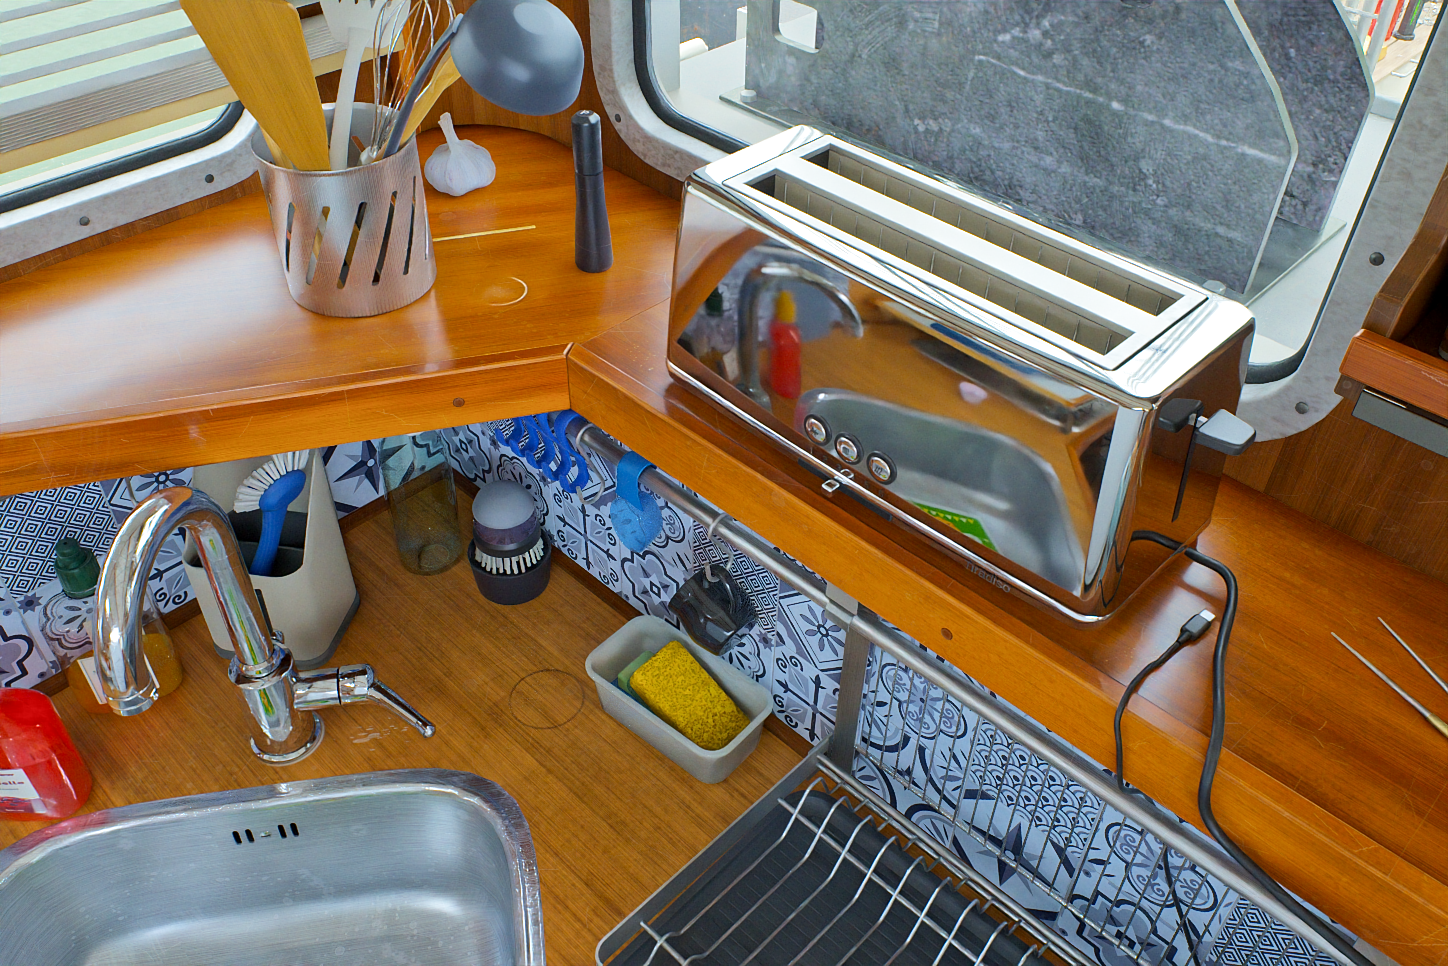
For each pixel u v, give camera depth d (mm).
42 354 913
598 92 1124
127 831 1006
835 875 977
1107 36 979
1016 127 1080
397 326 951
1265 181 943
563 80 798
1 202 981
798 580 880
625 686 1082
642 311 974
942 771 938
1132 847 820
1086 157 1044
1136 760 680
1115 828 823
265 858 1060
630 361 921
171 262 1017
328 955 1079
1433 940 590
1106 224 1061
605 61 1090
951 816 930
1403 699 685
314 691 1028
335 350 924
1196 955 817
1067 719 705
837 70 1195
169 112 968
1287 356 856
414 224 944
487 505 1138
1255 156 939
